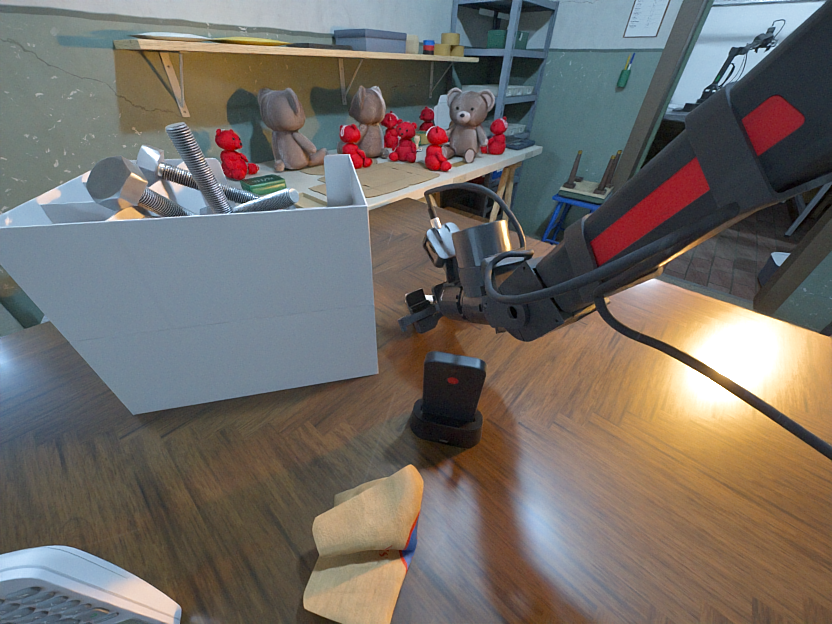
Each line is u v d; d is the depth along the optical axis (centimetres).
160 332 31.5
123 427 35.8
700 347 48.5
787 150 12.8
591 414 38.6
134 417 36.8
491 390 41.1
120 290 28.1
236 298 31.2
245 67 117.8
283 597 24.8
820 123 12.0
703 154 14.8
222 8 106.3
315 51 111.4
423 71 180.8
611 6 171.3
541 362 45.2
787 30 292.2
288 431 35.9
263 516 29.2
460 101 134.9
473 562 26.9
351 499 26.4
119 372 33.2
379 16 148.0
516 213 259.5
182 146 27.2
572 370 44.2
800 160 12.7
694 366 18.5
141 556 26.7
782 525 29.6
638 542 28.3
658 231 17.7
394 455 34.0
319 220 28.5
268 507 29.8
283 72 127.9
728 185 14.1
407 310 54.0
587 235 21.4
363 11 141.6
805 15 282.8
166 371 34.5
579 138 207.7
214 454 33.6
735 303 191.8
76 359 43.6
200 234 26.9
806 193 340.1
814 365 46.0
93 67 91.1
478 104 133.7
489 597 25.1
